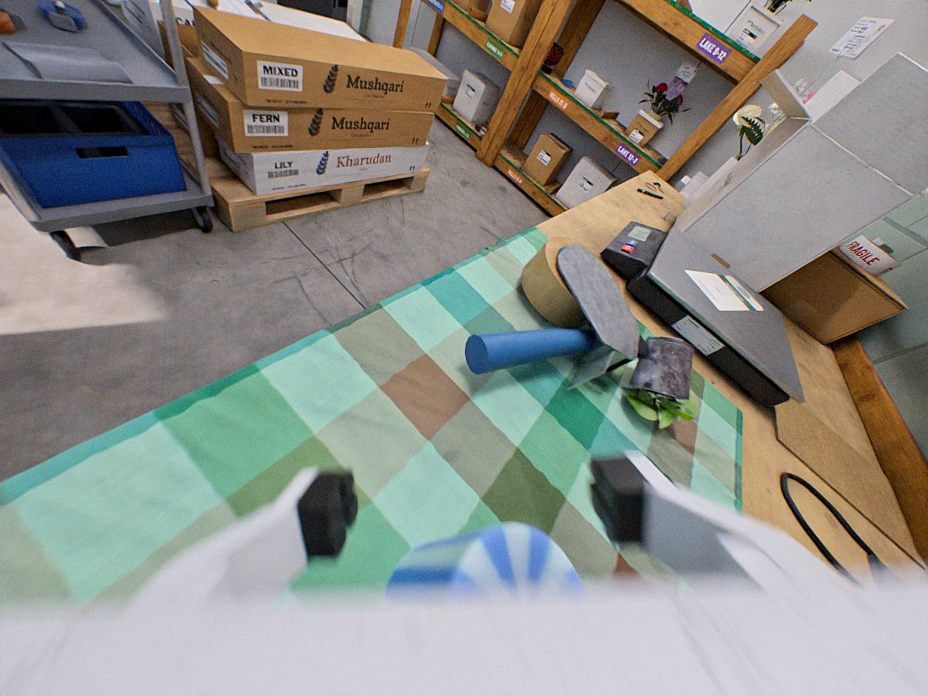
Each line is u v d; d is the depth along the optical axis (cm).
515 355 27.8
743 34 170.6
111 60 86.5
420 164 189.7
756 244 67.9
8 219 99.3
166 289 106.9
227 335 106.6
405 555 19.7
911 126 49.9
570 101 223.1
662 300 50.1
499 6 227.3
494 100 281.9
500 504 24.1
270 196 131.2
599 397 35.7
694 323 48.9
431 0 247.1
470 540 13.2
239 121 106.2
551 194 264.2
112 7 184.6
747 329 51.6
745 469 39.4
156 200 107.4
